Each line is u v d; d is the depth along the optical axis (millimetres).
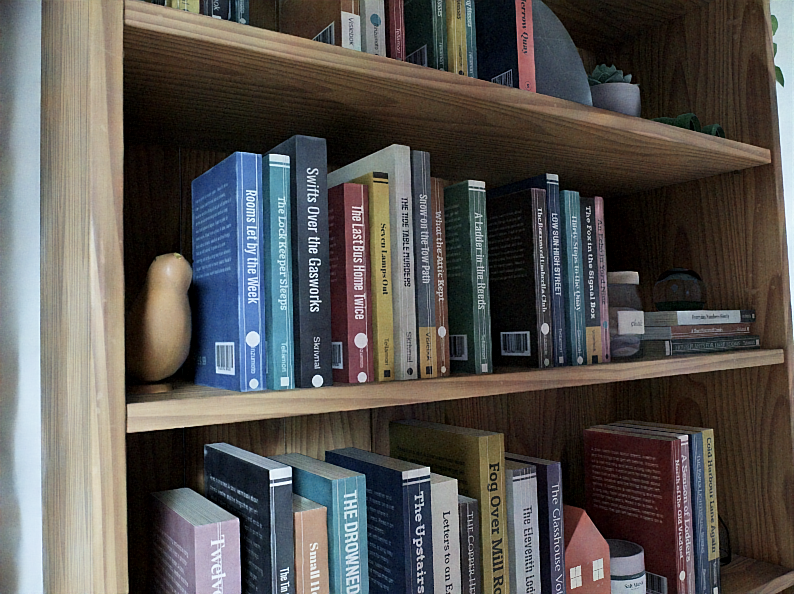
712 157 864
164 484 712
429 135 729
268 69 532
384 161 587
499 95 630
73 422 474
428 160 593
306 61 520
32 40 701
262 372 505
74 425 470
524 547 622
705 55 985
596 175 950
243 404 473
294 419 799
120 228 431
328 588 517
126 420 430
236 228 503
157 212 726
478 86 616
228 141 726
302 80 558
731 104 952
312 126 683
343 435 834
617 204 1117
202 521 475
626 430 840
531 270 669
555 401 1044
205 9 495
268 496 493
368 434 854
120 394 424
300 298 514
